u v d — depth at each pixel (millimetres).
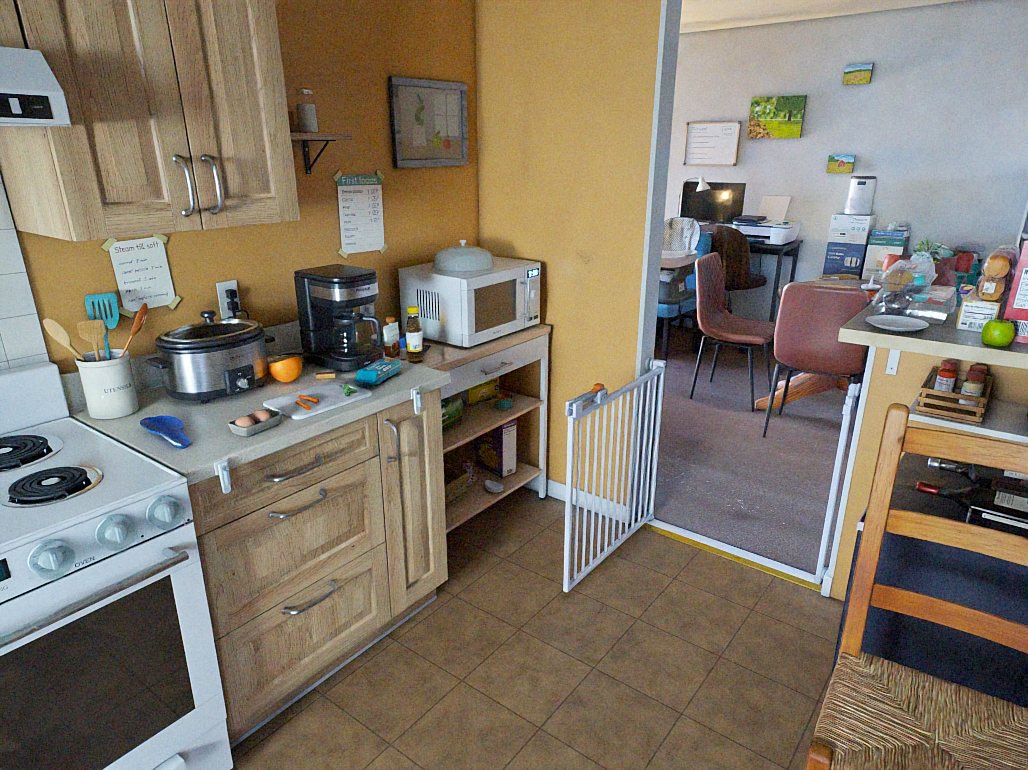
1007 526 1839
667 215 6150
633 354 2835
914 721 1493
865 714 1496
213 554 1708
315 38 2302
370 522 2125
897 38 4809
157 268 2044
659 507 3223
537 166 2870
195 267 2137
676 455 3754
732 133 5617
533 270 2869
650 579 2696
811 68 5165
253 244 2275
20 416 1787
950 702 1534
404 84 2608
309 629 2019
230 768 1835
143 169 1651
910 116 4880
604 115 2627
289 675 1995
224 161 1807
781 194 5523
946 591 1875
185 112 1699
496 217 3074
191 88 1699
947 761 1399
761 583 2677
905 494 1998
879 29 4856
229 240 2206
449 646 2343
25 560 1325
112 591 1407
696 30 5521
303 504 1899
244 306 2295
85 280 1905
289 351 2445
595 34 2563
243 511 1750
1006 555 1481
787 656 2304
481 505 2911
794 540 2963
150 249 2017
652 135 2534
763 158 5533
